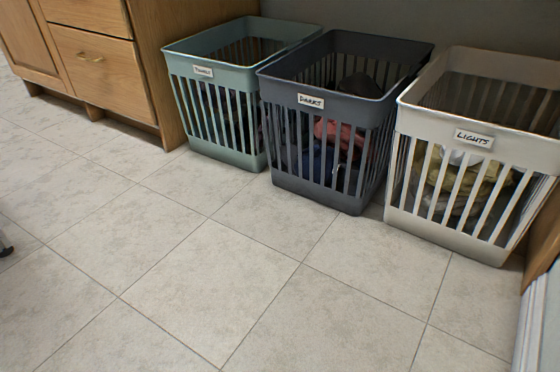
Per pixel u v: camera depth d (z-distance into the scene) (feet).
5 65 6.671
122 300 2.674
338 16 4.337
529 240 3.005
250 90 3.230
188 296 2.689
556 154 2.118
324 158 3.096
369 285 2.731
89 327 2.509
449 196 2.873
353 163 3.574
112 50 3.633
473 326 2.454
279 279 2.791
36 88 5.543
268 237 3.140
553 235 2.348
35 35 4.329
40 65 4.672
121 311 2.602
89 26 3.629
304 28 4.157
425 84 3.039
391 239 3.091
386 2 3.962
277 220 3.303
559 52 3.376
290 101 2.943
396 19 3.999
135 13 3.321
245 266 2.897
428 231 2.994
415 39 4.003
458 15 3.659
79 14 3.613
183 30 3.843
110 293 2.724
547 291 2.281
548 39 3.369
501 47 3.604
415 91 2.837
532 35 3.419
